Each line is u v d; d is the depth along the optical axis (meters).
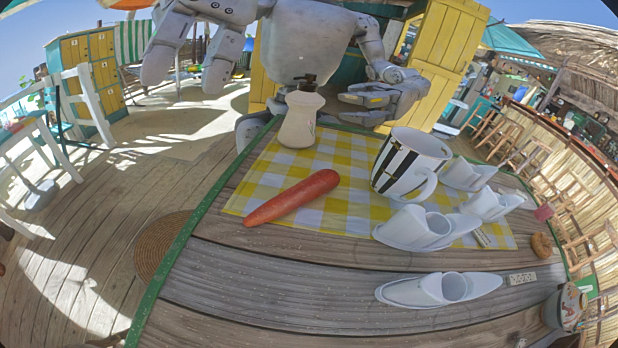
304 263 0.215
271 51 0.368
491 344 0.103
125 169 1.150
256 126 0.527
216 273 0.186
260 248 0.222
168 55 0.106
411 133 0.294
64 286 0.404
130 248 0.741
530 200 0.401
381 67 0.447
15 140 0.337
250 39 3.637
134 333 0.093
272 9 0.277
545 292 0.157
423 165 0.234
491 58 2.332
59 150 0.695
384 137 0.500
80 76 0.689
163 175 1.177
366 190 0.328
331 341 0.138
